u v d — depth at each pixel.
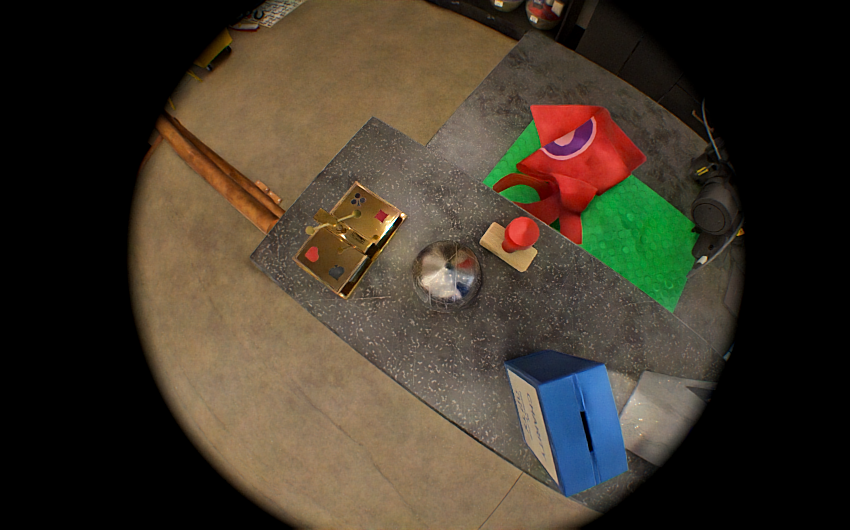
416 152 0.357
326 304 0.311
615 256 0.495
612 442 0.178
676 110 1.362
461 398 0.288
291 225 0.333
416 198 0.341
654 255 0.495
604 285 0.316
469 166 0.541
